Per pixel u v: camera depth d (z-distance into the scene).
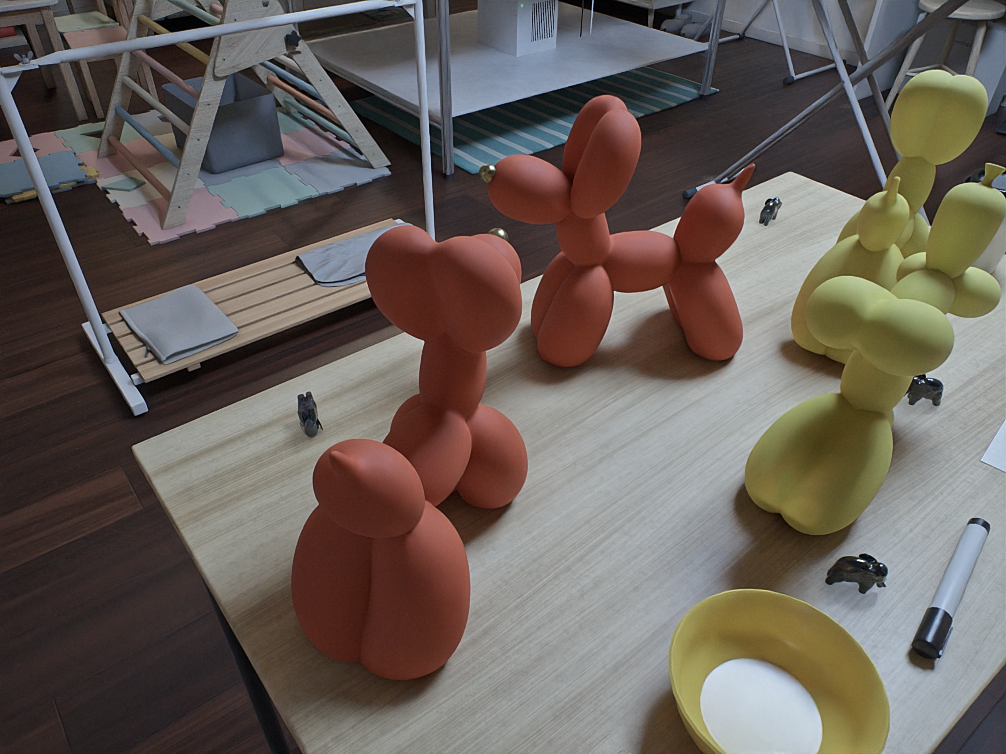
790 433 0.604
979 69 3.271
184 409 1.795
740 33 4.258
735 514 0.614
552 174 0.660
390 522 0.432
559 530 0.600
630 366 0.765
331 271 2.119
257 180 2.767
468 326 0.476
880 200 0.684
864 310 0.501
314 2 3.516
